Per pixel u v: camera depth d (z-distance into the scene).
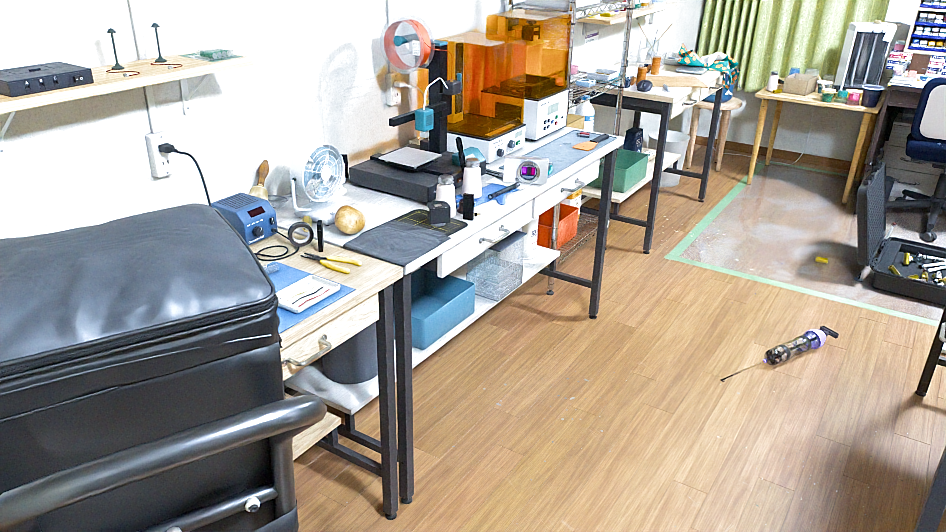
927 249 3.494
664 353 2.778
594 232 3.424
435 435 2.322
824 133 4.771
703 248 3.640
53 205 1.546
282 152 2.044
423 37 2.114
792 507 2.084
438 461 2.215
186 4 1.685
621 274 3.363
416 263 1.738
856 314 3.082
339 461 2.206
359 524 1.987
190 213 0.812
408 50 2.195
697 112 4.570
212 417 0.753
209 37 1.757
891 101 3.806
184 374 0.710
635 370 2.672
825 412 2.479
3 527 0.528
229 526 0.834
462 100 2.481
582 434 2.344
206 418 0.749
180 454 0.550
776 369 2.701
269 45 1.913
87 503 0.723
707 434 2.359
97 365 0.657
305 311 1.500
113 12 1.549
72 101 1.524
